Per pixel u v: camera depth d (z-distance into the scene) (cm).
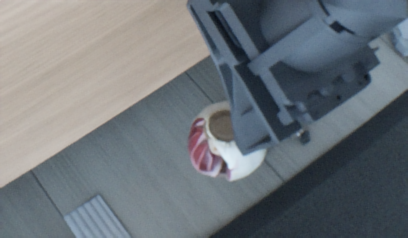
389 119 56.1
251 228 53.2
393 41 60.6
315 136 57.3
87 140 61.1
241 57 42.7
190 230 54.7
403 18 33.4
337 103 41.7
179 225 55.2
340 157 55.1
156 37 49.4
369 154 54.9
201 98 61.5
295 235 52.2
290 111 40.7
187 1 45.0
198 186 56.8
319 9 36.9
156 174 58.1
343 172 54.4
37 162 51.8
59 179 59.4
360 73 43.0
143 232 55.4
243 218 53.8
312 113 41.0
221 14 43.6
